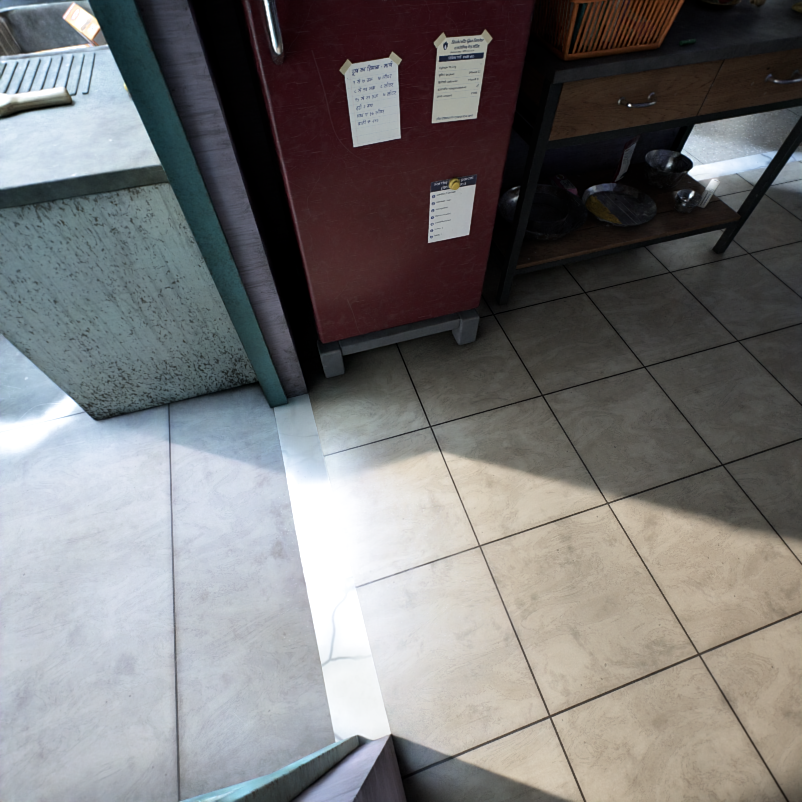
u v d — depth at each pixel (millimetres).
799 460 1371
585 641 1094
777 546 1224
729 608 1136
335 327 1357
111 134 995
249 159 1534
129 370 1329
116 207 964
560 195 1801
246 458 1376
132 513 1278
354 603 1143
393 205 1091
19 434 1425
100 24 650
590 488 1320
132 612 1131
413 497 1304
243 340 1211
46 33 1534
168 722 1003
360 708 1018
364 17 783
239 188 914
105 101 1088
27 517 1271
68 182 900
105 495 1308
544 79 1148
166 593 1157
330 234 1101
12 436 1421
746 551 1216
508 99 974
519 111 1350
